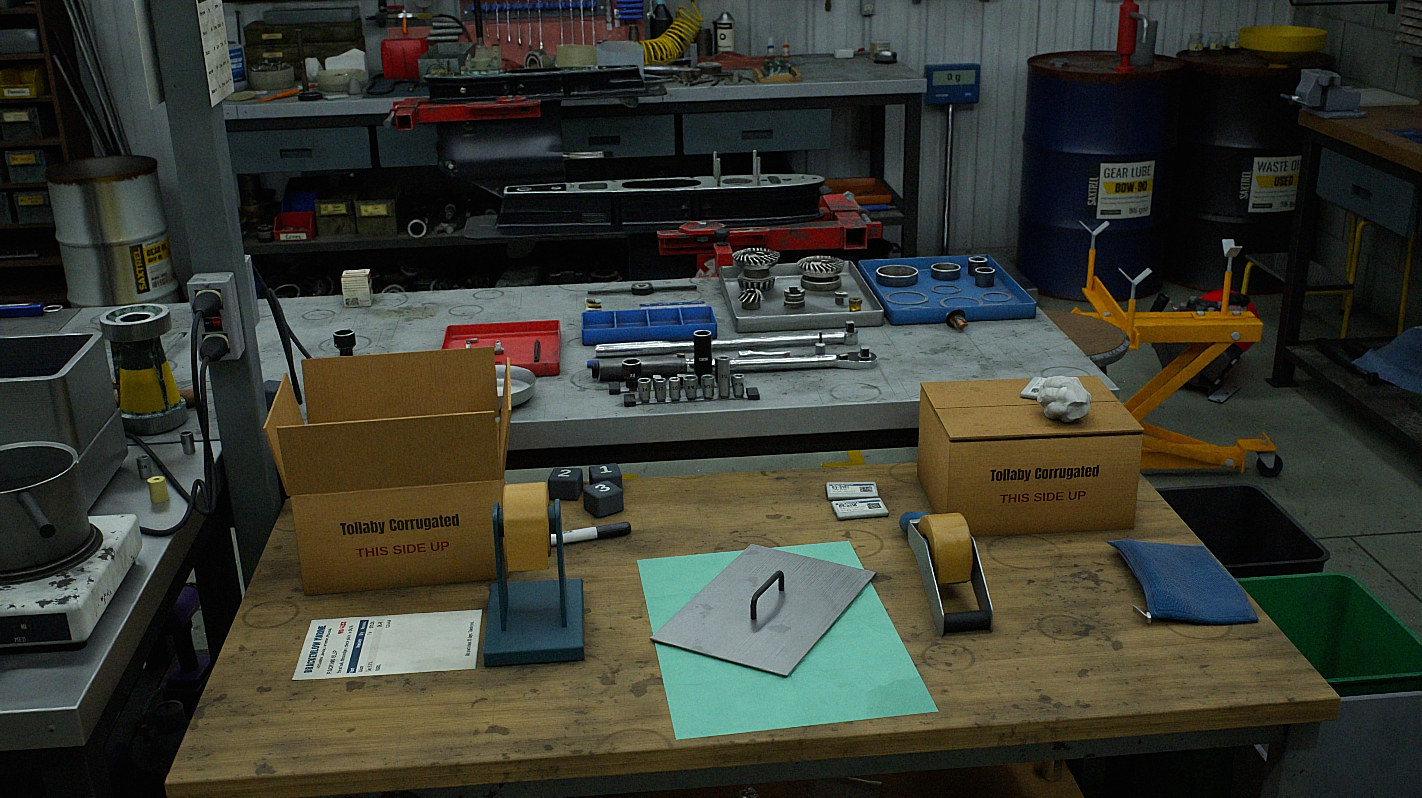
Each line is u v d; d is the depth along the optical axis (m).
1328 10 5.488
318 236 5.109
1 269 5.639
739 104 4.988
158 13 1.802
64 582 1.567
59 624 1.524
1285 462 4.074
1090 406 2.002
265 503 2.066
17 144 5.204
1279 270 4.984
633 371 2.218
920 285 2.719
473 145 4.594
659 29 5.435
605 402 2.199
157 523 1.839
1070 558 1.906
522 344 2.451
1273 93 5.233
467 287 5.402
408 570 1.862
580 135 4.981
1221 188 5.417
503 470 1.834
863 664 1.674
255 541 2.087
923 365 2.321
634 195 2.986
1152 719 1.575
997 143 5.849
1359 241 4.767
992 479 1.938
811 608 1.785
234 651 1.731
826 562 1.897
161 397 2.112
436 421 1.770
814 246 3.028
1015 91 5.773
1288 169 5.349
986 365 2.315
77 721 1.452
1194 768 2.136
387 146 4.934
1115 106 5.199
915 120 5.064
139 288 5.012
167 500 1.903
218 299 1.888
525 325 2.500
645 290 2.703
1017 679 1.637
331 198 5.353
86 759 1.495
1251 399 4.526
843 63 5.370
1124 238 5.390
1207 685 1.616
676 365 2.277
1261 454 3.954
